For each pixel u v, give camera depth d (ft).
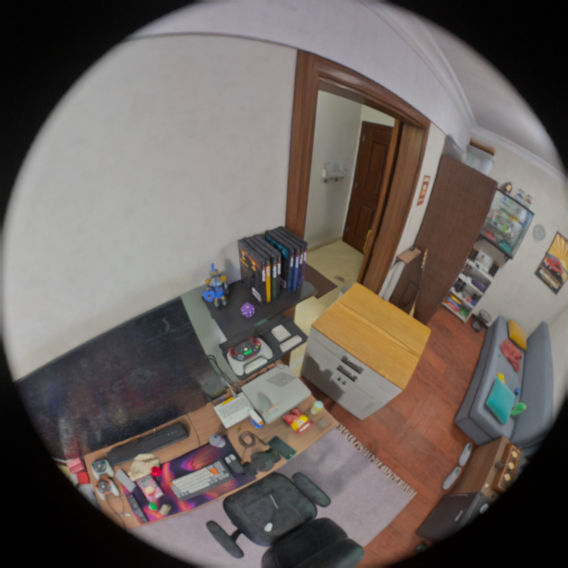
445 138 3.966
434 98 2.530
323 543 1.275
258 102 1.349
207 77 0.956
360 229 11.051
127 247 1.392
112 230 1.219
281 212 2.314
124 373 1.604
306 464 4.193
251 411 2.751
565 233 2.897
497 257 6.410
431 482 3.256
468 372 6.088
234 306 2.175
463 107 3.308
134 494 1.553
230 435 2.957
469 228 4.469
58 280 0.982
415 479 3.477
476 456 3.198
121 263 1.416
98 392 1.426
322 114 6.656
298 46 1.030
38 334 0.908
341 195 10.375
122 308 1.615
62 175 0.674
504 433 2.858
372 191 9.408
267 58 1.061
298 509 2.376
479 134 4.736
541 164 2.867
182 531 2.066
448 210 4.843
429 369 6.407
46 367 0.834
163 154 1.184
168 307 1.624
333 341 4.404
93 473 1.426
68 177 0.722
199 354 2.269
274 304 2.236
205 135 1.302
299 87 1.401
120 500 1.326
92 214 1.022
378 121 7.208
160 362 1.902
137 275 1.589
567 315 3.087
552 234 3.533
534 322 5.084
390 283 6.945
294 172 2.048
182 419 3.010
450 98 2.871
